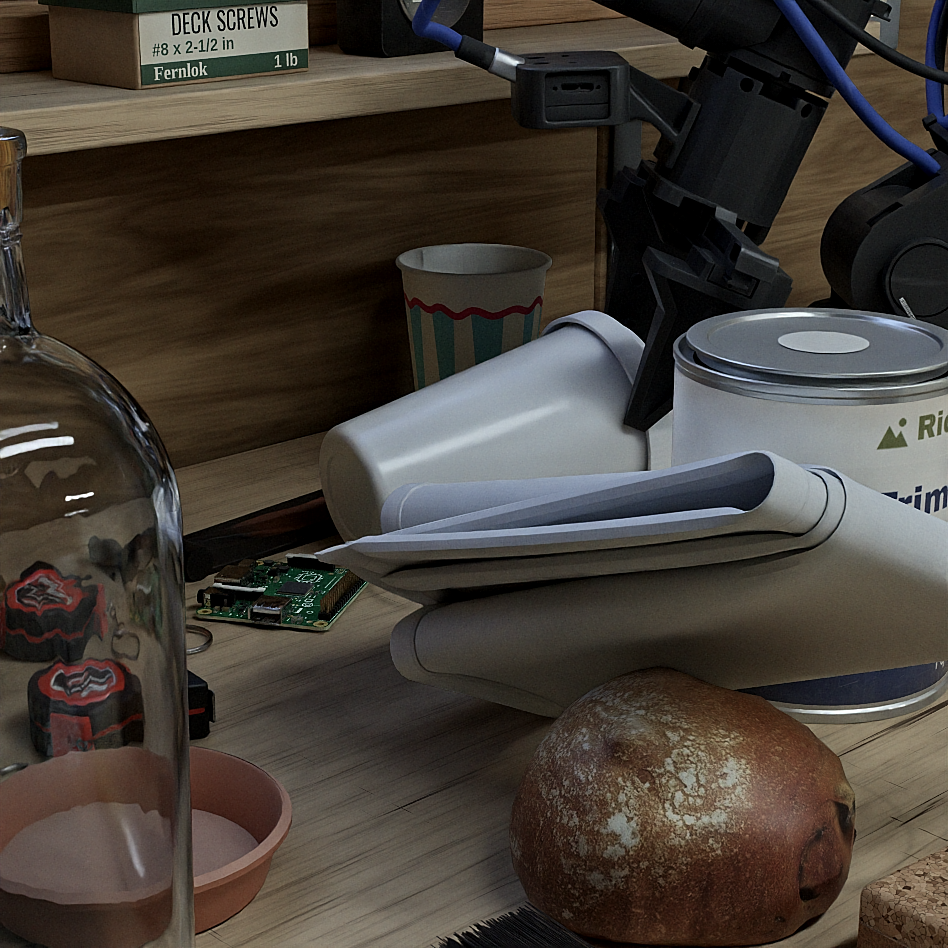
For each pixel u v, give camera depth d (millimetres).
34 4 875
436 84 902
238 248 997
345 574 822
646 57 995
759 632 603
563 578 629
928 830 635
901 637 587
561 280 1165
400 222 1068
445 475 838
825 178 1319
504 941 542
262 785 621
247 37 852
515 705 690
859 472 683
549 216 1146
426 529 647
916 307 853
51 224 919
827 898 574
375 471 829
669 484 548
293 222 1017
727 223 843
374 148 1044
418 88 895
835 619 582
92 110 781
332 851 621
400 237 1070
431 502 692
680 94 859
